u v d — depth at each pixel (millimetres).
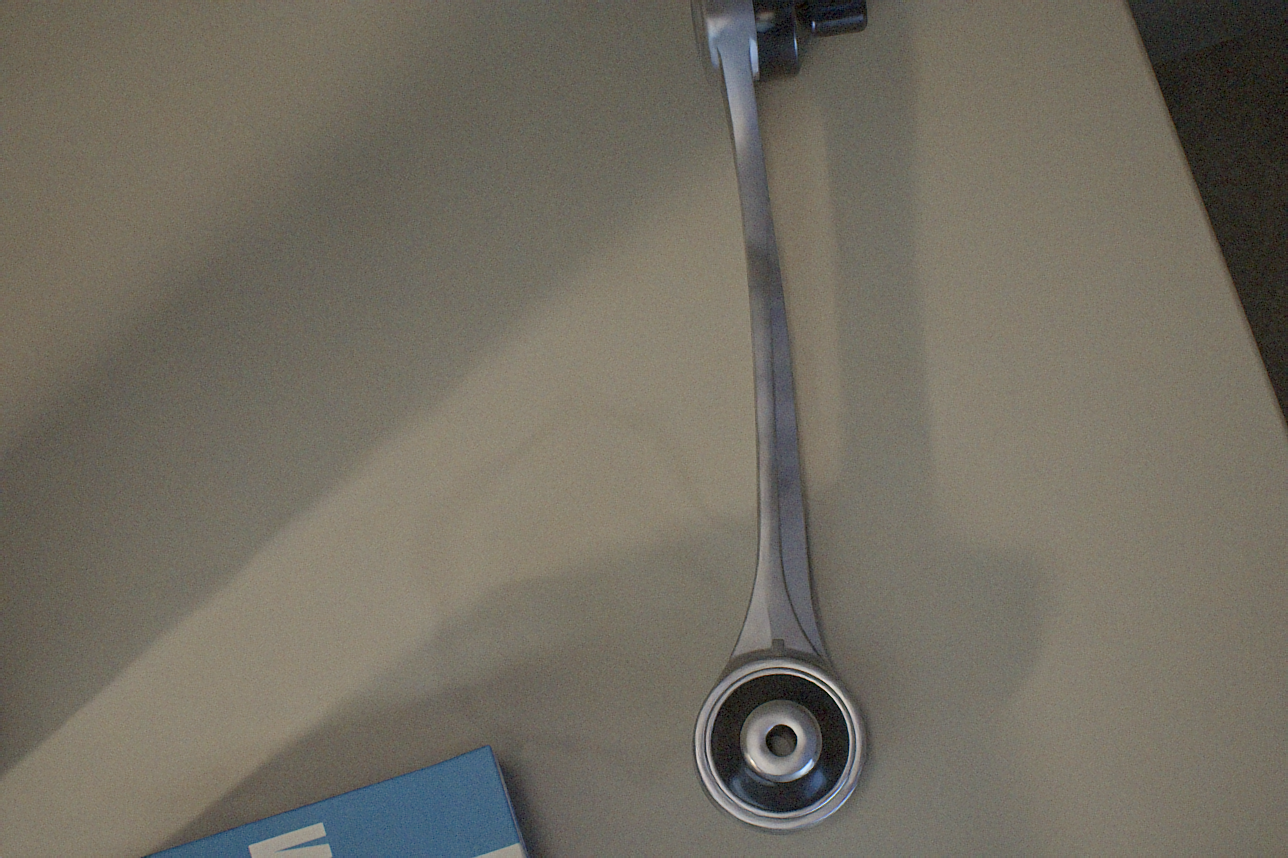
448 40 1057
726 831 1011
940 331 1040
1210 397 1036
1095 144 1051
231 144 1051
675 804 1012
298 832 946
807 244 1045
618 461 1032
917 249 1045
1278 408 1036
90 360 1038
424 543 1027
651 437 1034
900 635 1022
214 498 1030
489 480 1031
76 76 1055
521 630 1022
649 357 1038
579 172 1049
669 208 1047
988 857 1009
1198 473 1032
